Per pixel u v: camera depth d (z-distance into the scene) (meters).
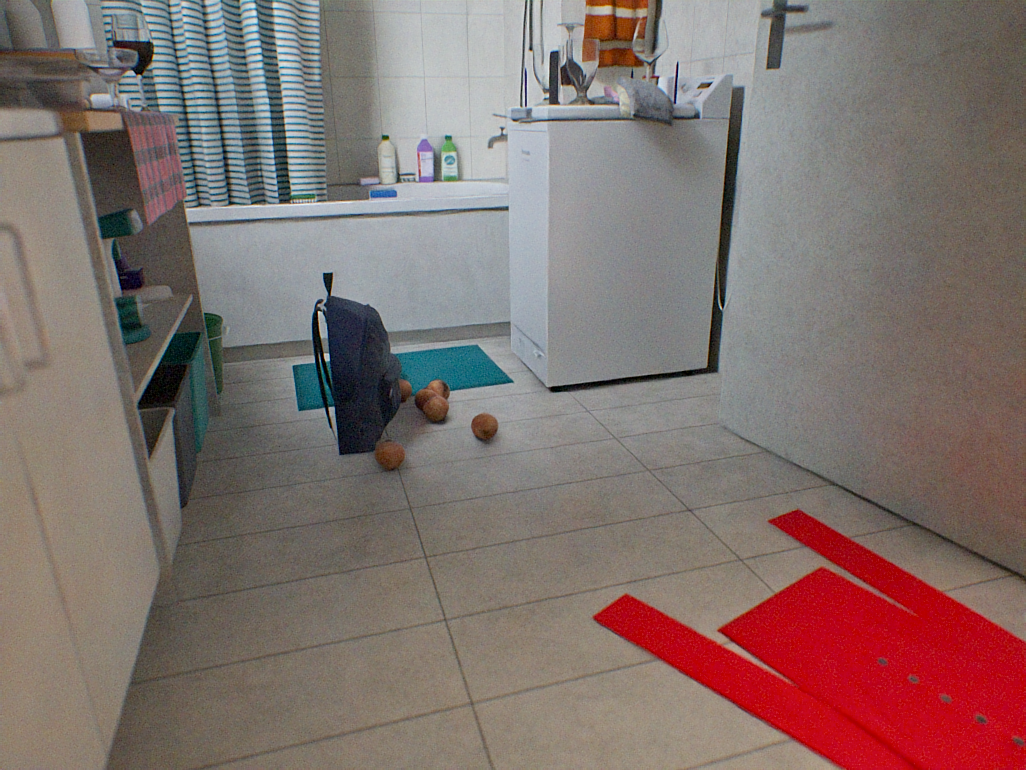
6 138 0.755
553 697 1.080
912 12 1.328
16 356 0.649
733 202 2.228
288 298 2.534
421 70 3.066
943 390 1.405
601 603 1.287
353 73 2.994
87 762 0.798
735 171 2.200
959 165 1.303
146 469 1.205
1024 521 1.314
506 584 1.342
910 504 1.513
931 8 1.297
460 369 2.457
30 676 0.681
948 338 1.378
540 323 2.224
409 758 0.981
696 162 2.131
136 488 1.130
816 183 1.575
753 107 1.690
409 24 2.992
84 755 0.792
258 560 1.426
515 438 1.950
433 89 3.106
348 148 3.087
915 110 1.355
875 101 1.422
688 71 2.391
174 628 1.238
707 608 1.270
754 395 1.852
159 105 2.296
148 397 1.691
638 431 1.983
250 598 1.313
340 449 1.855
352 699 1.081
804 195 1.608
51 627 0.743
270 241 2.452
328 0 2.878
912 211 1.396
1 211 0.738
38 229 0.837
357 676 1.126
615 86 2.044
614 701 1.071
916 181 1.378
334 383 1.785
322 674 1.131
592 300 2.186
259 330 2.542
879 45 1.395
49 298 0.847
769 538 1.476
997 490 1.347
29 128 0.814
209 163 2.385
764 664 1.139
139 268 1.868
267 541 1.489
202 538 1.503
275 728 1.032
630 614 1.249
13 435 0.705
